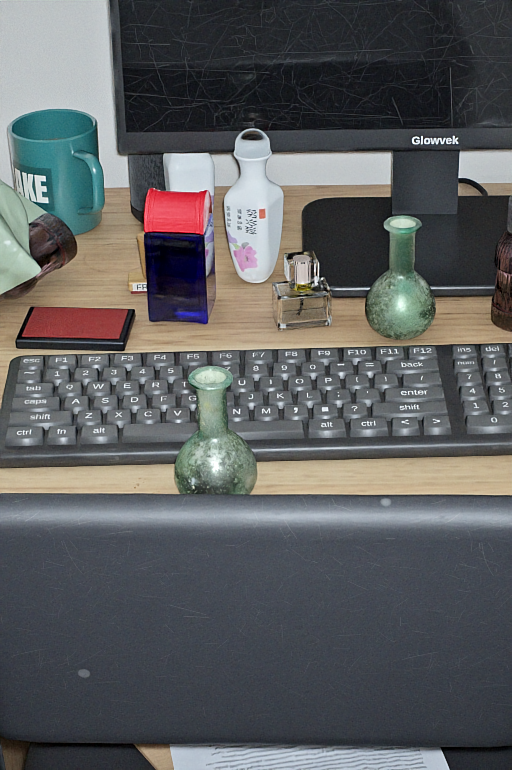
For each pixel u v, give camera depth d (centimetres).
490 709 105.8
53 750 132.5
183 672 104.6
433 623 100.9
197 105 136.5
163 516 96.7
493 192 156.8
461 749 131.7
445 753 131.4
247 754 130.9
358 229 147.4
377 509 96.2
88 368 124.2
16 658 104.3
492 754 131.1
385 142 137.6
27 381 123.1
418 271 139.9
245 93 135.9
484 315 135.2
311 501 96.7
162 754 131.5
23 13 152.9
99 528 97.0
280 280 141.6
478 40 133.5
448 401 120.5
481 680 104.1
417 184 148.6
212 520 96.5
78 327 132.8
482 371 123.7
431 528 96.1
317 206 152.0
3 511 97.2
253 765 130.0
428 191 148.9
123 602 100.8
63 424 118.3
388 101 135.9
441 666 103.4
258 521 96.4
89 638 102.9
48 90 156.8
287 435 116.8
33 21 153.3
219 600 100.3
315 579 98.9
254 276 140.0
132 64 135.0
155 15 133.2
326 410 118.8
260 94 135.9
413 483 114.1
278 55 134.4
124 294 140.0
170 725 107.9
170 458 116.3
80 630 102.5
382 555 97.4
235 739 108.6
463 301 137.5
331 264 141.4
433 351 125.1
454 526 96.0
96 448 116.4
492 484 113.7
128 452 116.1
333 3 132.4
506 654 102.5
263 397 120.9
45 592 100.5
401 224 128.9
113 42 134.4
